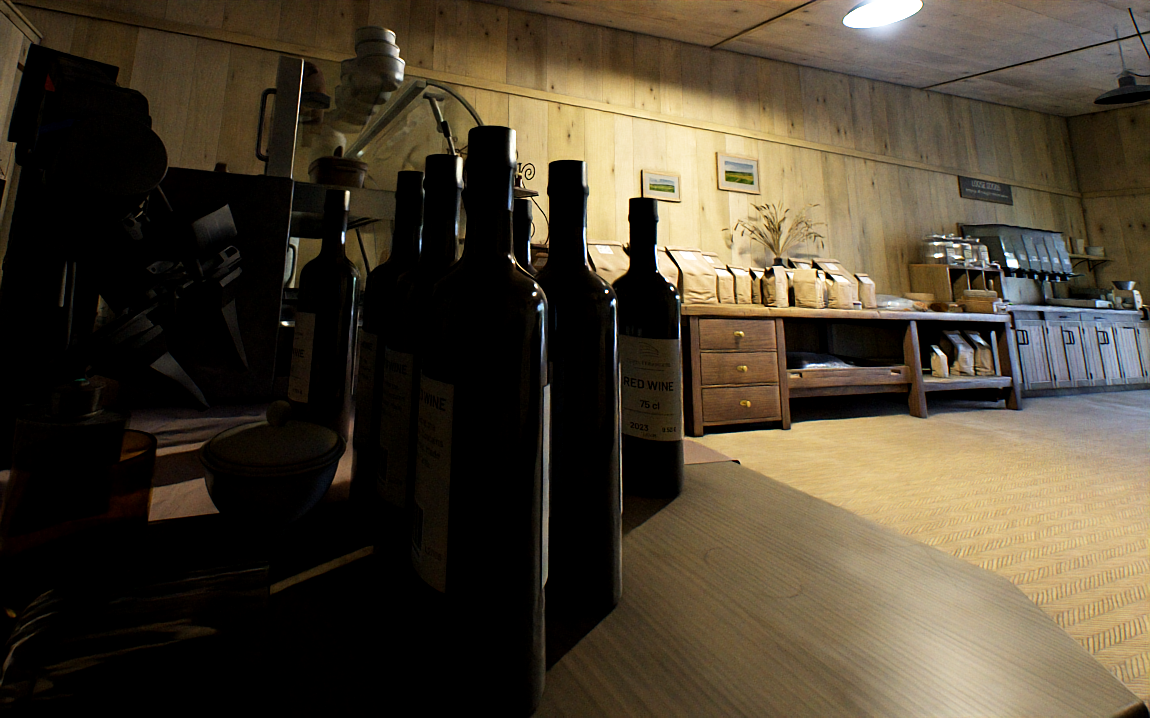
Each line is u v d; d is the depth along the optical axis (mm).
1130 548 1914
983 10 3902
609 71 4163
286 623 294
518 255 613
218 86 3081
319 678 256
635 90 4228
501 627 240
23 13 2785
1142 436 3525
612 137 4069
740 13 3979
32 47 548
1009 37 4369
